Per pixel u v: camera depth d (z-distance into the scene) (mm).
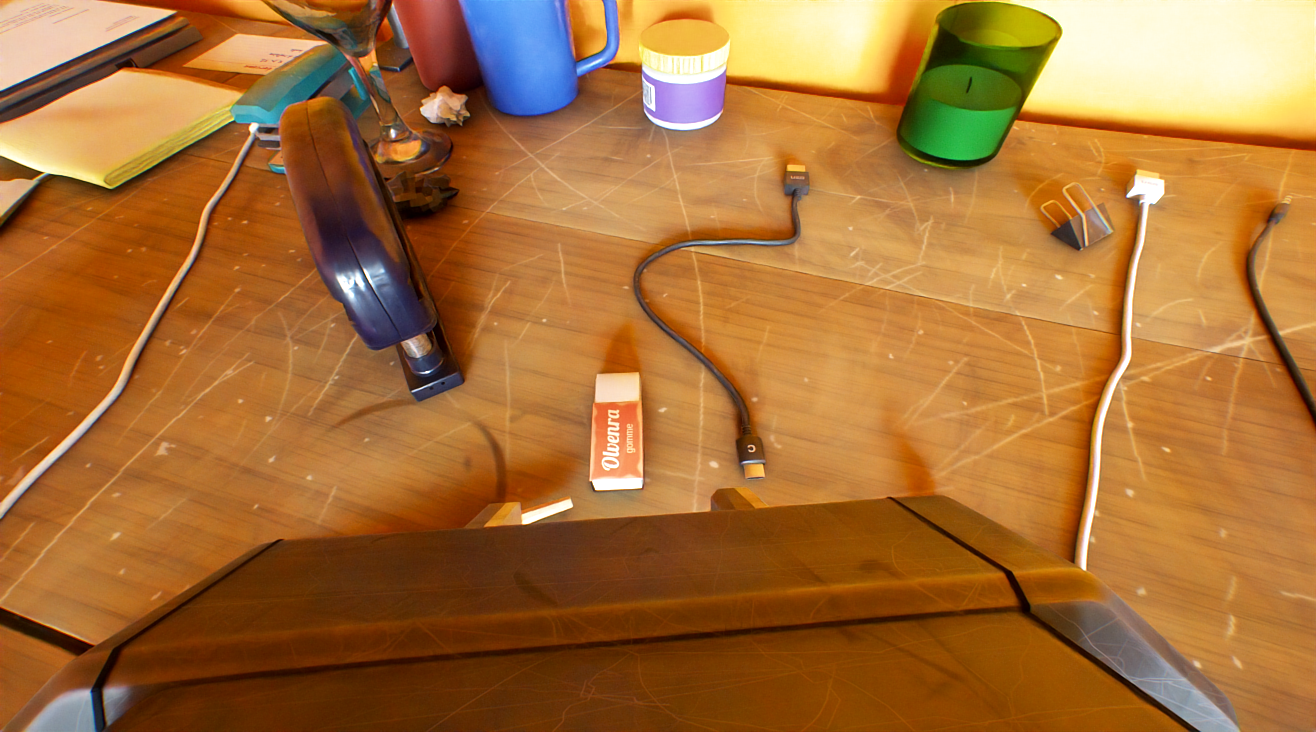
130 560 224
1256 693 187
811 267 320
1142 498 229
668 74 385
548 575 55
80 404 272
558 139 413
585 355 283
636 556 58
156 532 230
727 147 401
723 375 269
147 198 379
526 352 285
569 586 52
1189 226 334
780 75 474
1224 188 356
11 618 227
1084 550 213
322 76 402
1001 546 56
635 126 422
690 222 348
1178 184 360
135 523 233
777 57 463
